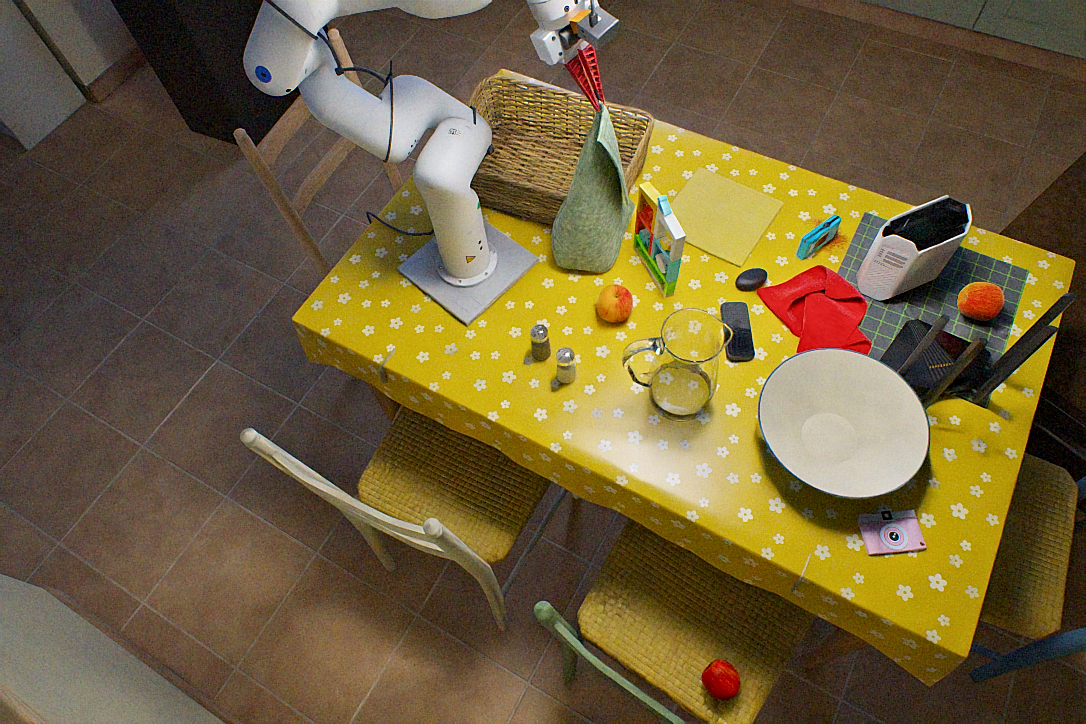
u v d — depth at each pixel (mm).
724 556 1245
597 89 1149
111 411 2255
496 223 1557
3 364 2368
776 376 1247
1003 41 2714
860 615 1156
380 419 2182
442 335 1425
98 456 2181
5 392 2314
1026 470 1525
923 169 2525
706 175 1580
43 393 2303
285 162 2740
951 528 1180
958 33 2772
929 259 1298
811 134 2640
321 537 2014
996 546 1162
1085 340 1671
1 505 2122
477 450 1634
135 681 1586
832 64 2813
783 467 1249
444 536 1091
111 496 2114
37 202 2719
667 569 1476
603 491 1309
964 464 1231
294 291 2438
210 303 2436
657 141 1645
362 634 1879
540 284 1471
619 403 1328
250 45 1078
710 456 1267
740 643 1396
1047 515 1476
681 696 1354
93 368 2338
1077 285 1745
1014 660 1528
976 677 1713
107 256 2567
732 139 2652
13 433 2238
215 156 2780
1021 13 2560
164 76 2615
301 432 2177
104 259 2561
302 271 2478
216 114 2680
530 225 1548
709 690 1318
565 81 2862
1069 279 1397
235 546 2017
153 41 2465
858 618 1169
